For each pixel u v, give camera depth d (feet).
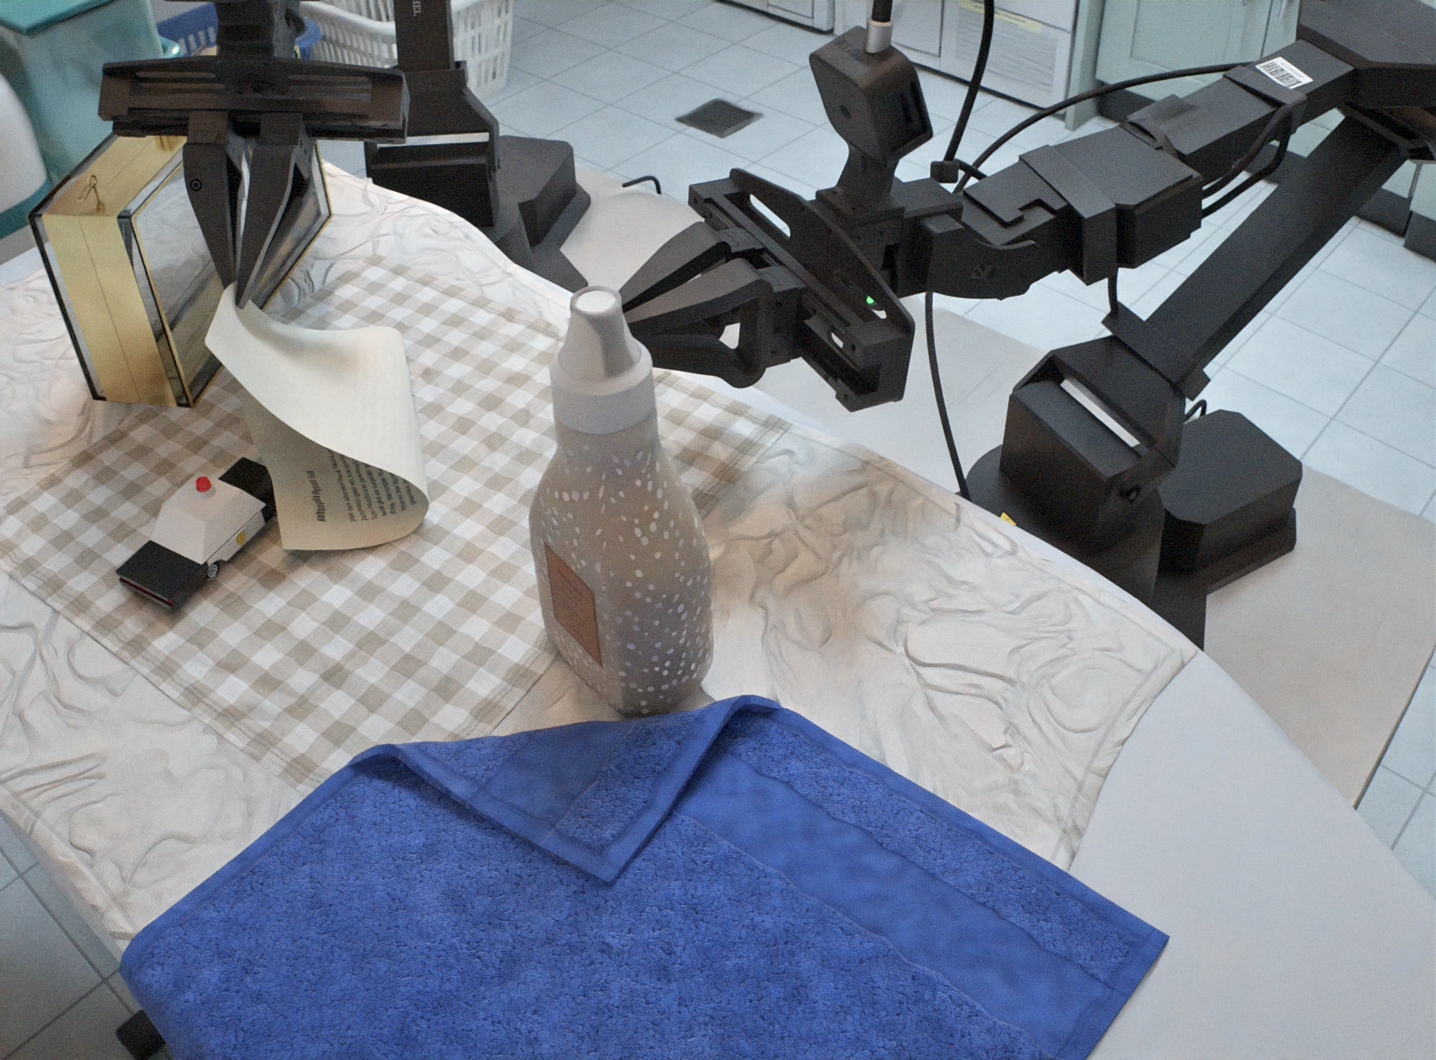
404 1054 1.525
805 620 2.033
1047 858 1.730
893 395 1.941
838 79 1.867
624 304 1.941
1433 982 1.577
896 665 1.969
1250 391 7.168
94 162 2.286
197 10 9.149
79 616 2.048
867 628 2.020
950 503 2.206
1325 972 1.598
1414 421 6.986
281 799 1.810
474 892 1.692
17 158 2.859
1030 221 2.150
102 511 2.221
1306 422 6.982
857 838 1.745
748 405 2.384
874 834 1.748
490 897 1.688
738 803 1.787
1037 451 2.703
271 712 1.914
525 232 3.667
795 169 8.849
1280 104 2.275
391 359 2.374
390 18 10.428
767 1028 1.557
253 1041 1.537
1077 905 1.667
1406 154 2.532
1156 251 2.205
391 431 2.189
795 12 10.365
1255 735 1.866
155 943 1.620
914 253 2.074
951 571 2.098
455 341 2.534
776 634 2.015
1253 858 1.723
